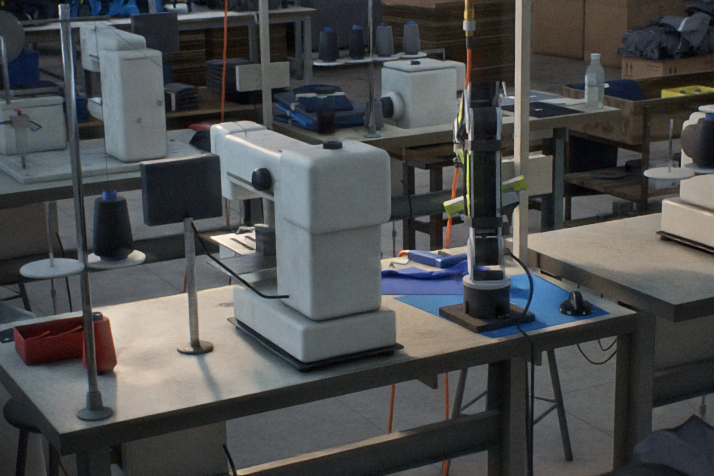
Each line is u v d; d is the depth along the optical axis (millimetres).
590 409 4270
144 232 6467
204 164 2577
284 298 2586
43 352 2576
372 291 2537
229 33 10809
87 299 2274
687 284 2988
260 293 2554
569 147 5662
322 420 4225
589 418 4201
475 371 4609
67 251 4399
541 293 2944
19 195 3986
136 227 6561
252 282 2754
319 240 2458
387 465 2951
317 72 11426
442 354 2594
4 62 4283
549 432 4103
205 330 2751
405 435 2925
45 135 4425
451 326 2746
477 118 2714
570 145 5662
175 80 10683
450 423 2984
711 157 2842
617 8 11213
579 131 5499
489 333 2699
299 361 2516
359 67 11664
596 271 3096
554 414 4236
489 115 2716
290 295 2560
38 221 4356
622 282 3011
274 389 2434
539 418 3736
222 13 8825
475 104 2859
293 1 11242
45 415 2335
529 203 6227
